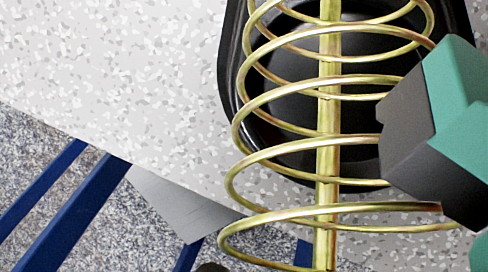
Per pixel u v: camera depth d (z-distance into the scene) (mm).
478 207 67
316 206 74
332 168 119
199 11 212
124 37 223
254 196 247
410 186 65
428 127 61
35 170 1468
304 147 79
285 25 194
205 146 240
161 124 239
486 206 66
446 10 180
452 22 187
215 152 240
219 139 237
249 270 1484
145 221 1472
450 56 63
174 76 227
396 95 71
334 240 115
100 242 1546
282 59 204
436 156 61
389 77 82
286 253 1431
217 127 234
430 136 60
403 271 252
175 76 227
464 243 238
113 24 221
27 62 237
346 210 73
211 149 240
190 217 1112
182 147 242
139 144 246
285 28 196
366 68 199
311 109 211
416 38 88
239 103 208
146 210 1453
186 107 233
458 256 242
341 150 217
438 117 60
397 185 66
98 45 227
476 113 54
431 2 177
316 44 199
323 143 78
